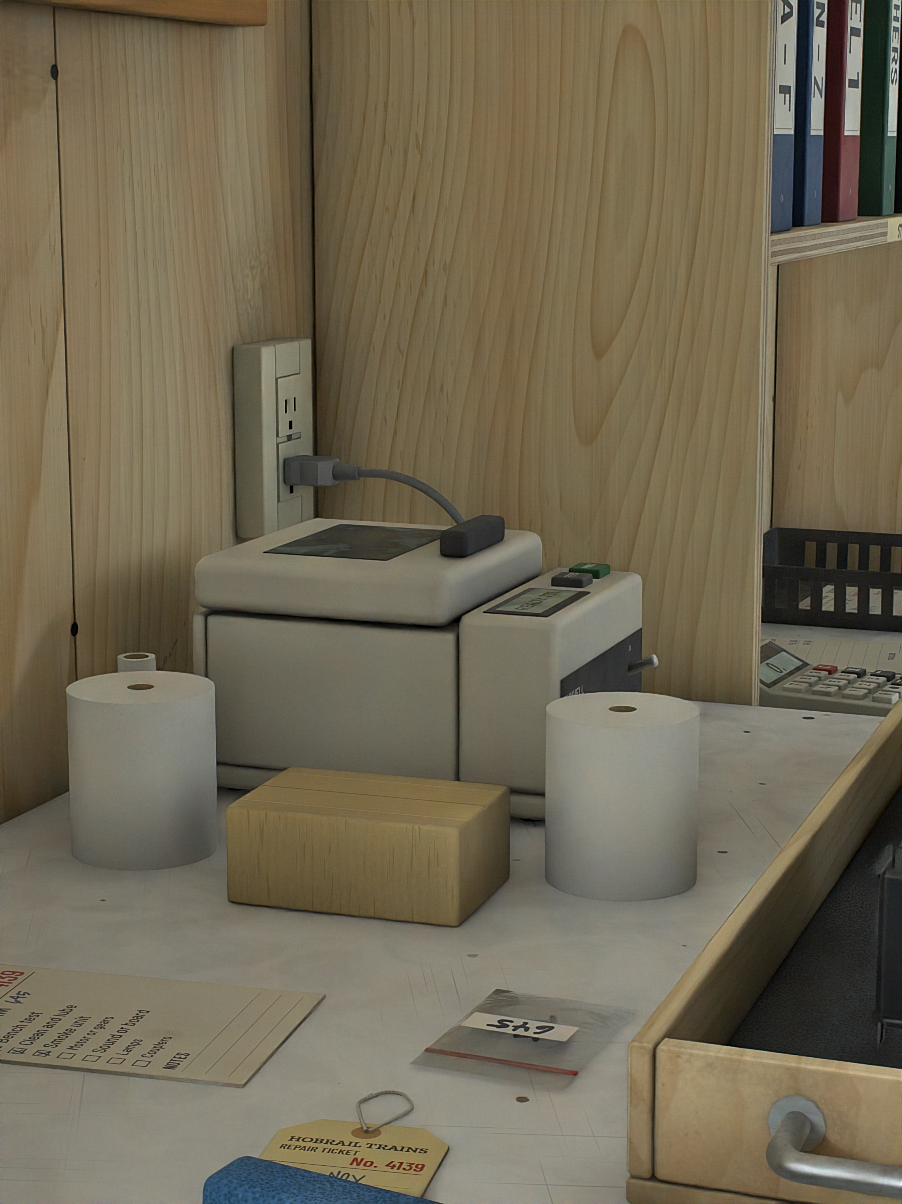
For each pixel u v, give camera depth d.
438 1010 0.927
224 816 1.196
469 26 1.425
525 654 1.160
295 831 1.040
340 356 1.494
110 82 1.241
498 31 1.419
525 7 1.411
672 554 1.438
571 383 1.442
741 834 1.164
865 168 1.771
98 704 1.096
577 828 1.062
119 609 1.287
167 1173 0.781
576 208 1.421
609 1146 0.801
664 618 1.447
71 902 1.061
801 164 1.547
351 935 1.015
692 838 1.075
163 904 1.058
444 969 0.973
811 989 0.890
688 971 0.810
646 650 1.455
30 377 1.186
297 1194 0.604
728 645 1.435
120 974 0.968
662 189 1.400
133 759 1.097
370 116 1.458
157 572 1.325
